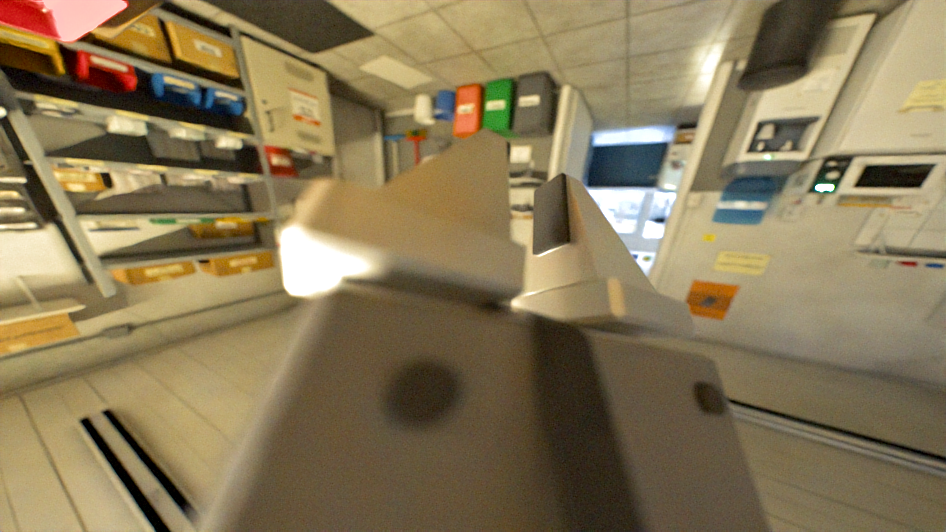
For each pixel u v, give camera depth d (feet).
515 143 8.459
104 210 5.271
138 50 4.492
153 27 4.570
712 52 5.585
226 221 6.014
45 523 3.029
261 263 6.820
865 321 6.237
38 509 3.157
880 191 4.715
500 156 0.205
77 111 4.256
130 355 6.021
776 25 4.210
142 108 5.379
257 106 5.880
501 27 5.046
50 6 1.369
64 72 4.400
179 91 5.306
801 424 4.757
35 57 4.103
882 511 3.482
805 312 6.656
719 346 7.587
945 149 4.172
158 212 5.859
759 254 6.695
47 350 5.084
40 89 4.449
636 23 4.795
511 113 7.432
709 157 6.540
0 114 3.601
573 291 0.194
